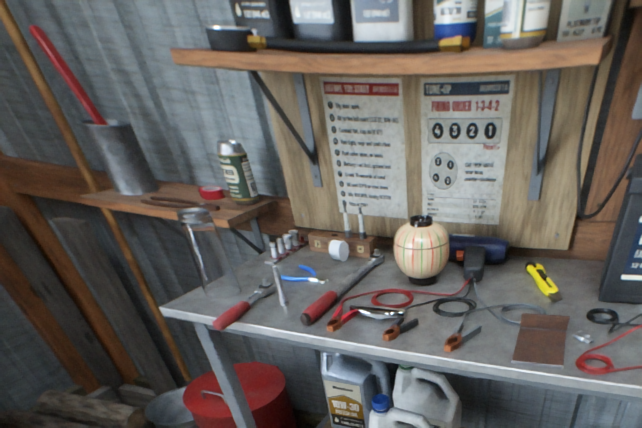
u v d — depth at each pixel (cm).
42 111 137.7
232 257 144.3
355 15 85.1
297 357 162.3
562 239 102.0
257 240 132.0
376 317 84.6
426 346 76.4
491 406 144.5
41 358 184.7
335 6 86.1
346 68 75.6
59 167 142.8
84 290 176.0
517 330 79.6
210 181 130.9
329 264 107.6
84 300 176.7
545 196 98.2
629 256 80.6
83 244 149.3
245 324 84.5
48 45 111.5
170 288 162.5
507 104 91.5
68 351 188.7
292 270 104.8
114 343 189.2
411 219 91.2
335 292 89.9
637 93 86.2
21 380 180.5
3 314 172.3
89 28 118.7
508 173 98.0
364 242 107.9
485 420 151.2
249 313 87.7
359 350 78.5
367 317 85.7
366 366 129.1
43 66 129.7
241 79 112.0
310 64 77.2
